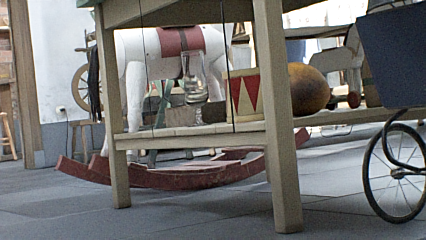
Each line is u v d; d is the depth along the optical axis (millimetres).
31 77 5804
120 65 2791
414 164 2807
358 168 2906
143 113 6215
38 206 2892
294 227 1643
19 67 5909
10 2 5962
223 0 2695
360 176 2617
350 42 2034
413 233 1482
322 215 1846
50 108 5874
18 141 8817
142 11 2208
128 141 2384
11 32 5976
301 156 3884
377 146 3947
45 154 5846
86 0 2449
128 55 2778
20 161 7821
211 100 3112
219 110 2380
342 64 2053
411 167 1529
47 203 2969
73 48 5970
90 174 2906
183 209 2284
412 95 1461
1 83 8488
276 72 1636
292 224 1641
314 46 6486
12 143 8119
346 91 4483
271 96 1635
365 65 1889
